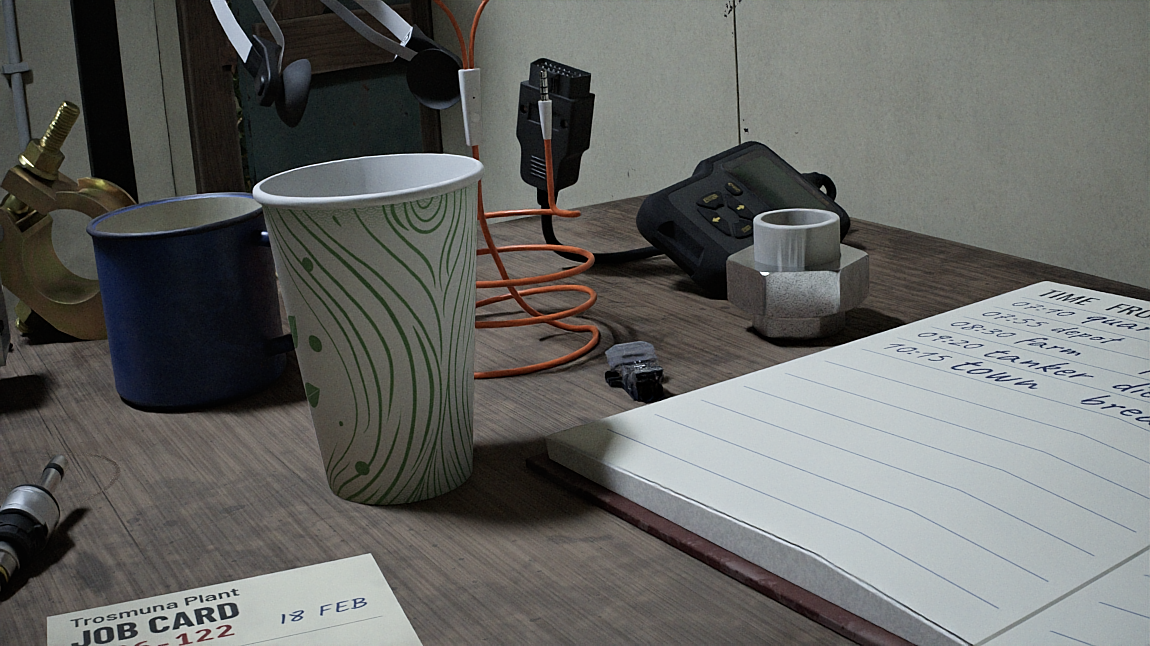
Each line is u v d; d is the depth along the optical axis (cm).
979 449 44.1
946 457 43.7
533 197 125.2
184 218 62.6
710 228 70.0
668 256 70.2
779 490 42.3
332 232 43.1
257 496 48.2
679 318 66.2
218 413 57.0
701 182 72.9
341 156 238.8
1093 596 34.8
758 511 40.9
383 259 43.5
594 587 40.3
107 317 57.7
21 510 43.1
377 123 242.6
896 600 35.4
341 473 47.0
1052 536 38.2
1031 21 71.6
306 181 48.8
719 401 51.0
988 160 76.7
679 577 40.5
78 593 41.3
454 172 48.7
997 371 51.6
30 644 38.1
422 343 45.1
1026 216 75.0
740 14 93.6
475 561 42.4
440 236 44.3
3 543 42.1
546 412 54.9
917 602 35.2
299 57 227.2
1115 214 69.4
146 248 55.2
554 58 116.8
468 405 47.8
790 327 61.5
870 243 78.3
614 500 45.2
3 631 38.9
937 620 34.3
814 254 60.5
